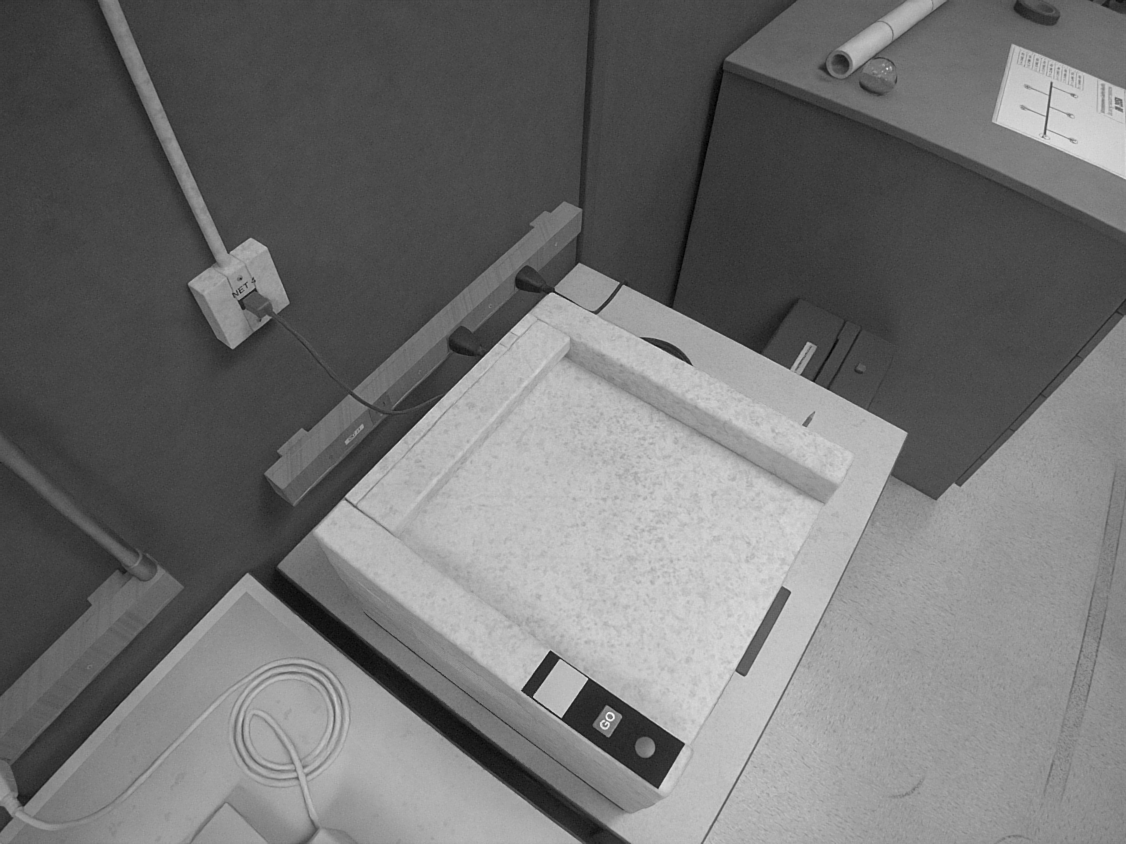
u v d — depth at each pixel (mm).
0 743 528
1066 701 1406
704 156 1464
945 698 1418
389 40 584
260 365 663
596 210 1141
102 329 492
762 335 1685
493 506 670
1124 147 1141
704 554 645
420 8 592
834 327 1410
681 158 1352
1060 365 1235
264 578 855
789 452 665
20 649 561
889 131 1134
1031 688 1426
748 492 684
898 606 1540
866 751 1358
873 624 1516
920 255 1274
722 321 1736
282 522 829
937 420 1524
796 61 1235
